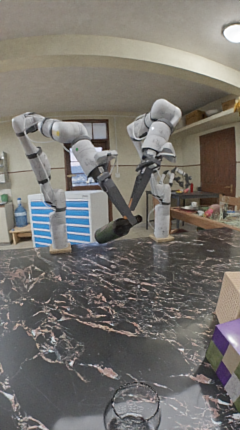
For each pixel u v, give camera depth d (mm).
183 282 649
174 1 852
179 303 532
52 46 1417
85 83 2553
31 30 1266
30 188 3978
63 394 278
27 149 799
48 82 2420
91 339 427
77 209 2194
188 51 1570
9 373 318
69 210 2245
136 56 1543
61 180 4039
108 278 735
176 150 4252
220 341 283
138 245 1085
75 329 465
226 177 2996
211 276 659
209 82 1828
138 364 340
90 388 292
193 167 3954
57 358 369
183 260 833
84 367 344
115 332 446
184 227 4246
